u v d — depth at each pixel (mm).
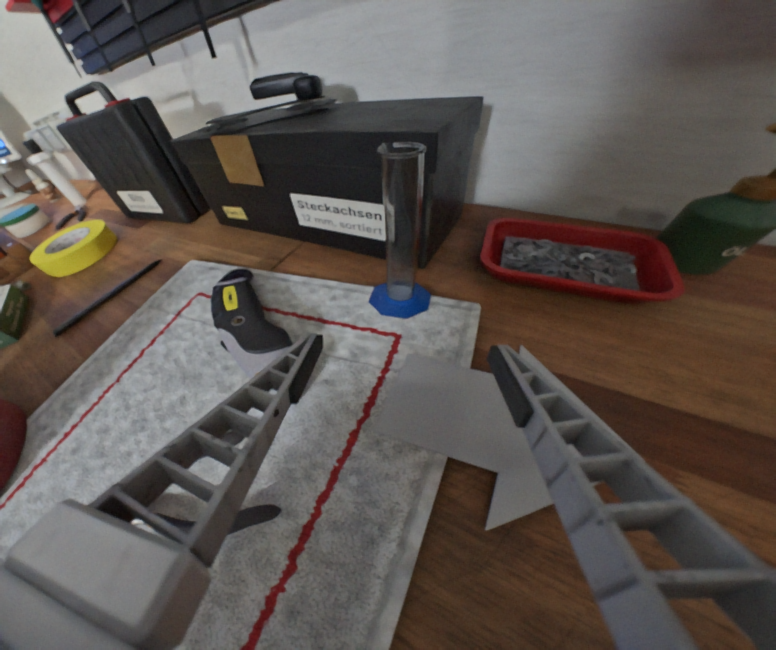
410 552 118
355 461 157
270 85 259
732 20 139
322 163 229
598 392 154
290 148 233
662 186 226
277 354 205
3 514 165
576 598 95
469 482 138
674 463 119
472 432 153
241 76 368
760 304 164
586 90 207
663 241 201
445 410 166
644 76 181
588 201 274
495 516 121
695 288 186
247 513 137
